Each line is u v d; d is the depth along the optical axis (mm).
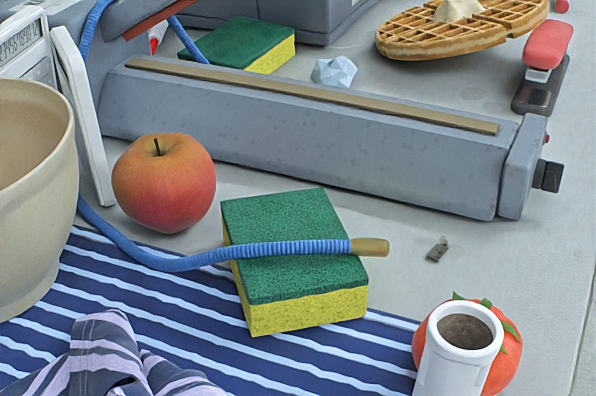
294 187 516
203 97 530
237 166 537
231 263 432
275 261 401
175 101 536
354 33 740
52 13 513
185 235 472
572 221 491
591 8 828
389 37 669
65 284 431
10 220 338
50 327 402
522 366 388
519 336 358
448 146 480
